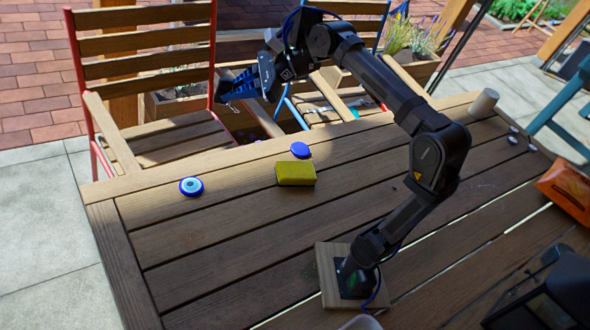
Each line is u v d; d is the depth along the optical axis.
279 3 3.439
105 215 0.833
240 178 1.002
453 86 3.270
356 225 1.001
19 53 2.155
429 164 0.584
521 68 3.935
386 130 1.313
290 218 0.960
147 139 1.401
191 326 0.730
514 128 1.532
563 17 5.605
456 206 1.152
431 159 0.578
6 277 1.381
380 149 1.236
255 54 2.786
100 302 1.411
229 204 0.939
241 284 0.812
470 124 1.486
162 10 1.246
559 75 4.093
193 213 0.895
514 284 1.010
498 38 4.336
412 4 4.316
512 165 1.376
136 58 1.283
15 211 1.551
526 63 4.064
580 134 3.316
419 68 2.496
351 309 0.840
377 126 1.315
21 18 2.363
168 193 0.913
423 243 1.021
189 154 1.412
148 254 0.801
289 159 1.096
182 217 0.881
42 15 2.437
